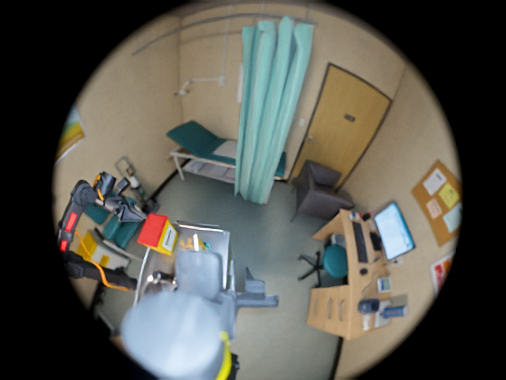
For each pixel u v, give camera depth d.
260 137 0.966
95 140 0.476
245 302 0.134
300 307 1.010
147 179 1.434
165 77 0.949
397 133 0.761
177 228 0.598
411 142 0.574
